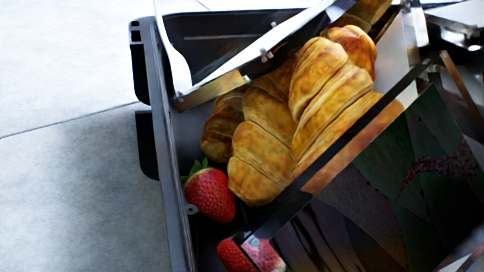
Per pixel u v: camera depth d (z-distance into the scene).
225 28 0.515
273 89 0.380
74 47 0.627
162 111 0.366
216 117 0.453
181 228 0.275
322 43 0.346
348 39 0.385
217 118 0.452
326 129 0.322
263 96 0.381
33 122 0.500
